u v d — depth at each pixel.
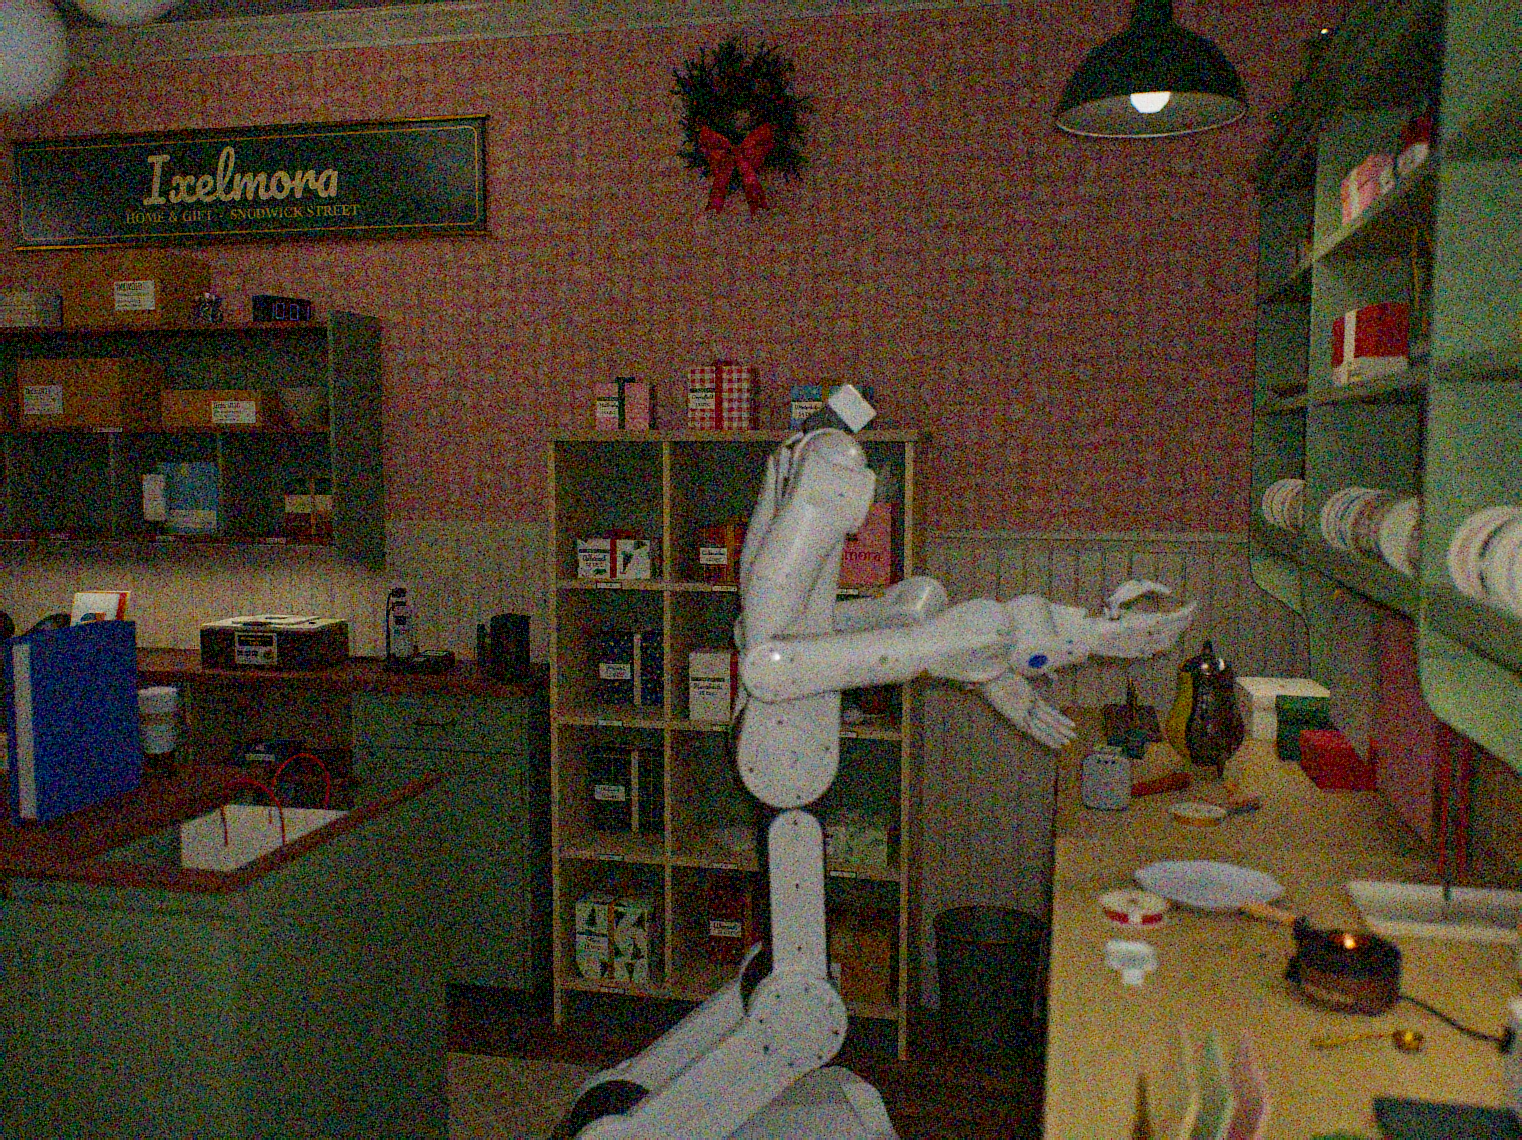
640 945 3.525
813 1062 2.114
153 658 3.907
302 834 2.145
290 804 3.960
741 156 3.508
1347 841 2.073
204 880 1.790
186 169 3.937
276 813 2.294
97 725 2.219
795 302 3.606
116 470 3.827
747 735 2.058
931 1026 3.563
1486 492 1.519
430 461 3.875
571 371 3.759
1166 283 3.398
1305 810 2.250
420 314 3.842
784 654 1.876
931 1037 3.497
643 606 3.758
